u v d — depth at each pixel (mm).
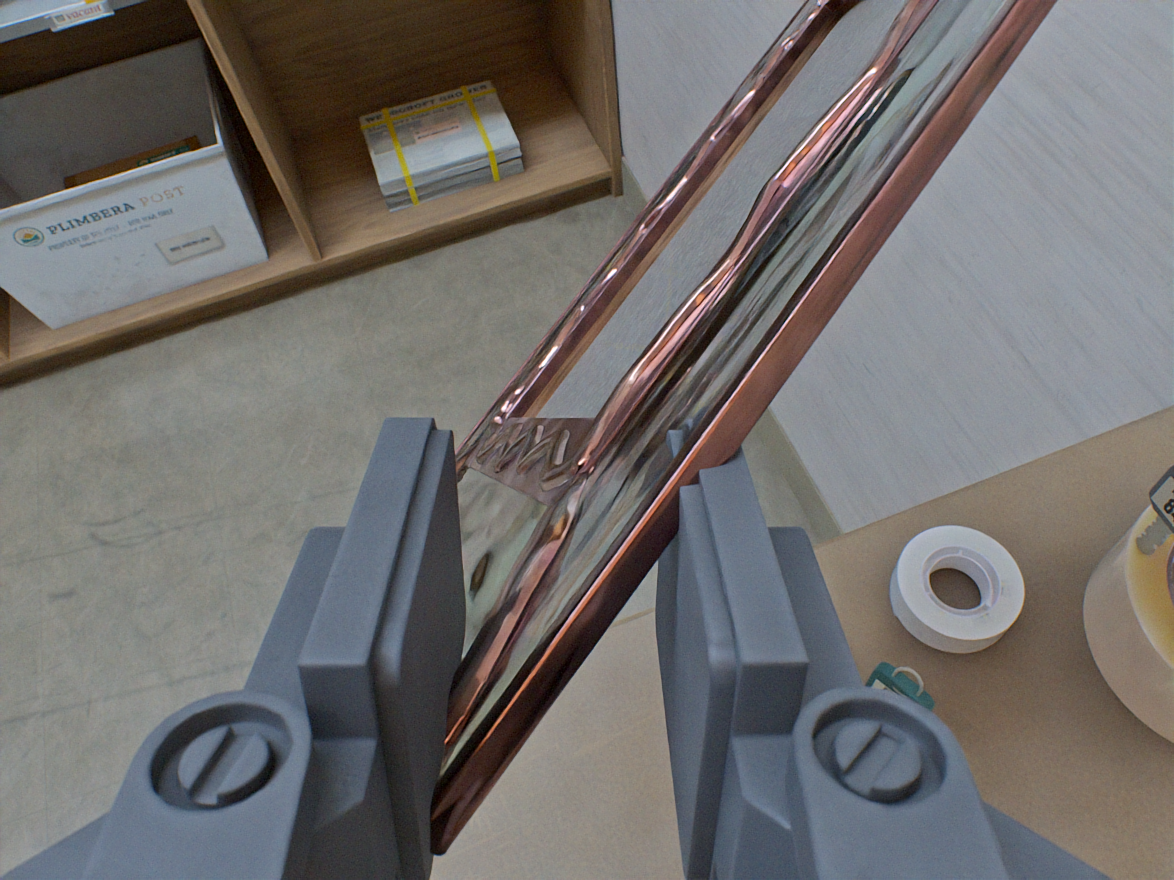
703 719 73
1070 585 428
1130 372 647
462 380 1652
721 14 1116
